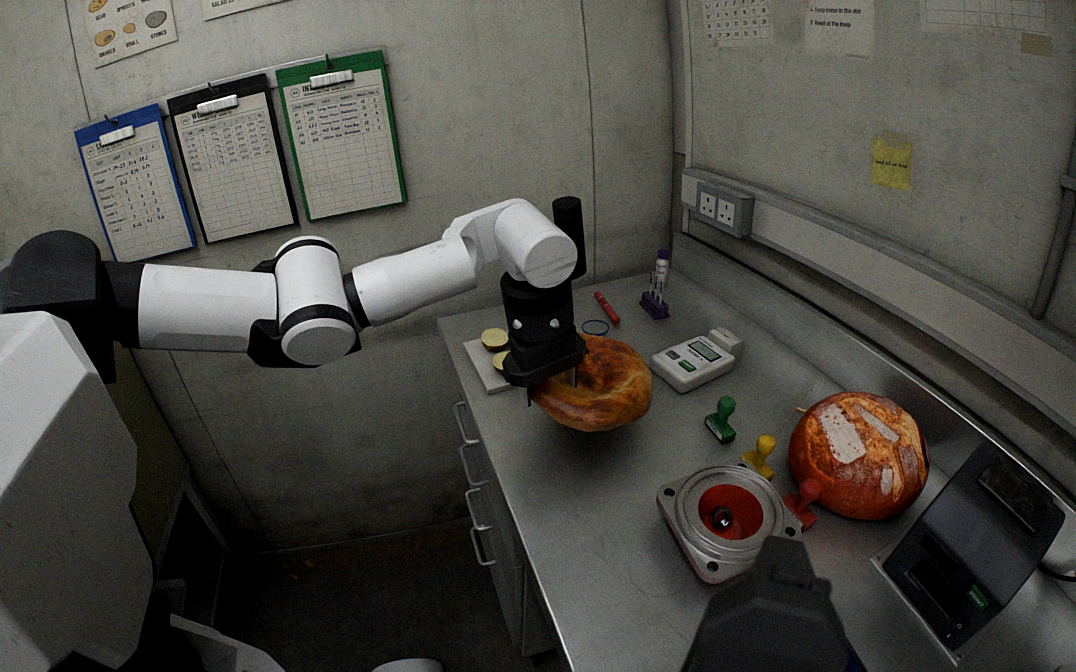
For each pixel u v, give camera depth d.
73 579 0.209
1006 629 0.160
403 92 0.929
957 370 0.388
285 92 0.869
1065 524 0.158
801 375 0.671
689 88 0.929
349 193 0.978
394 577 1.368
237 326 0.444
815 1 0.514
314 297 0.451
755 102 0.740
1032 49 0.187
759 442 0.506
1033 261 0.253
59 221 0.902
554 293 0.517
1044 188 0.222
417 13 0.863
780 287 0.790
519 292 0.529
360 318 0.500
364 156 0.951
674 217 1.136
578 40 0.927
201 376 1.130
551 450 0.665
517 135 1.003
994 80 0.258
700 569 0.392
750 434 0.593
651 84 0.990
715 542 0.410
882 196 0.502
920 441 0.375
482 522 1.166
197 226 0.974
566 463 0.635
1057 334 0.212
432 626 1.188
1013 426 0.282
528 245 0.463
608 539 0.505
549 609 0.437
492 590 1.274
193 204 0.930
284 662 1.101
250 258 1.025
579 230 0.513
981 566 0.192
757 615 0.099
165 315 0.409
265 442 1.248
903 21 0.369
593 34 0.925
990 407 0.325
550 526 0.542
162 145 0.866
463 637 1.140
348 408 1.238
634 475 0.587
